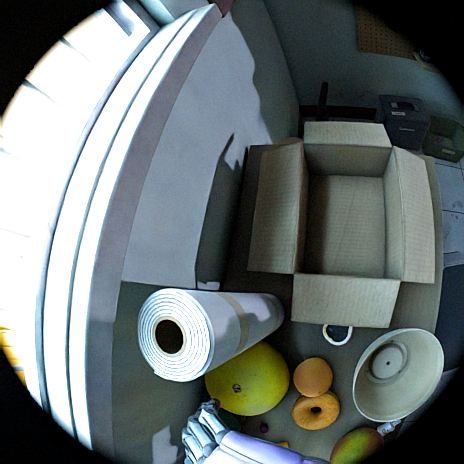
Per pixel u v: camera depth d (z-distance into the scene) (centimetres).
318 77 100.2
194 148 35.9
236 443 11.2
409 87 79.8
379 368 30.8
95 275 15.1
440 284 31.0
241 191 52.3
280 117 85.1
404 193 28.3
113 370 22.6
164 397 31.9
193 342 15.9
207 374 35.1
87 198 17.0
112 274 16.7
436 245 33.1
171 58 19.5
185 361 15.6
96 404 13.5
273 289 44.2
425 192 28.8
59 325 15.1
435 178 35.6
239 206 51.5
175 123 30.6
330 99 114.3
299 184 34.9
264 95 65.5
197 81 33.4
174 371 15.8
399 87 83.6
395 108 85.4
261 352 34.3
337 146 34.9
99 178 17.5
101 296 15.6
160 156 29.0
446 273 65.0
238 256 48.7
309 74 99.9
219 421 14.0
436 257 32.7
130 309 26.1
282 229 35.0
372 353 33.2
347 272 39.3
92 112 20.6
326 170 43.5
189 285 38.3
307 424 30.4
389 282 26.8
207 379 34.7
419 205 28.2
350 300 29.5
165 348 17.2
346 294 29.7
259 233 37.9
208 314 16.6
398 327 32.9
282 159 38.4
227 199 48.7
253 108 57.7
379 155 33.7
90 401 13.0
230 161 48.3
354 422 29.9
